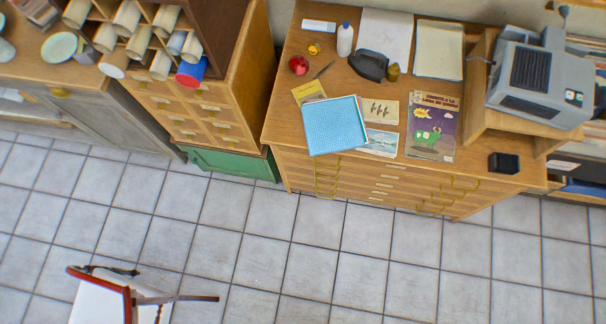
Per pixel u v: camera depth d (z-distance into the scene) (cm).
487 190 135.9
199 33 85.2
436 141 123.4
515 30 106.5
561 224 193.9
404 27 138.6
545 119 100.1
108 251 195.7
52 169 213.7
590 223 193.6
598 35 134.6
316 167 149.1
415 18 142.7
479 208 161.3
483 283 184.7
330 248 193.2
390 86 132.1
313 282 187.4
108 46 92.3
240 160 177.3
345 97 130.4
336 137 124.5
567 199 189.3
